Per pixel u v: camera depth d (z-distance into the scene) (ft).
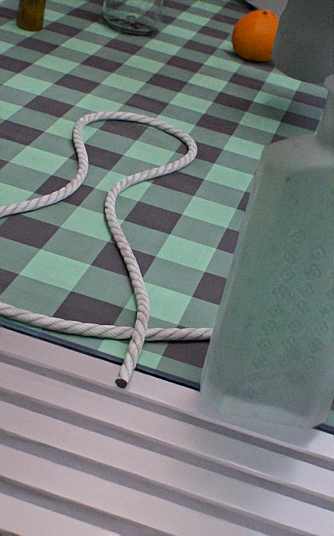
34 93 2.899
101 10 3.813
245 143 2.907
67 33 3.469
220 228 2.382
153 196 2.459
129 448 1.614
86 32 3.526
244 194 2.586
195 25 3.910
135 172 2.562
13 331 1.832
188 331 1.910
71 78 3.078
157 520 1.484
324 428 1.769
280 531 1.537
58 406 1.671
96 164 2.554
